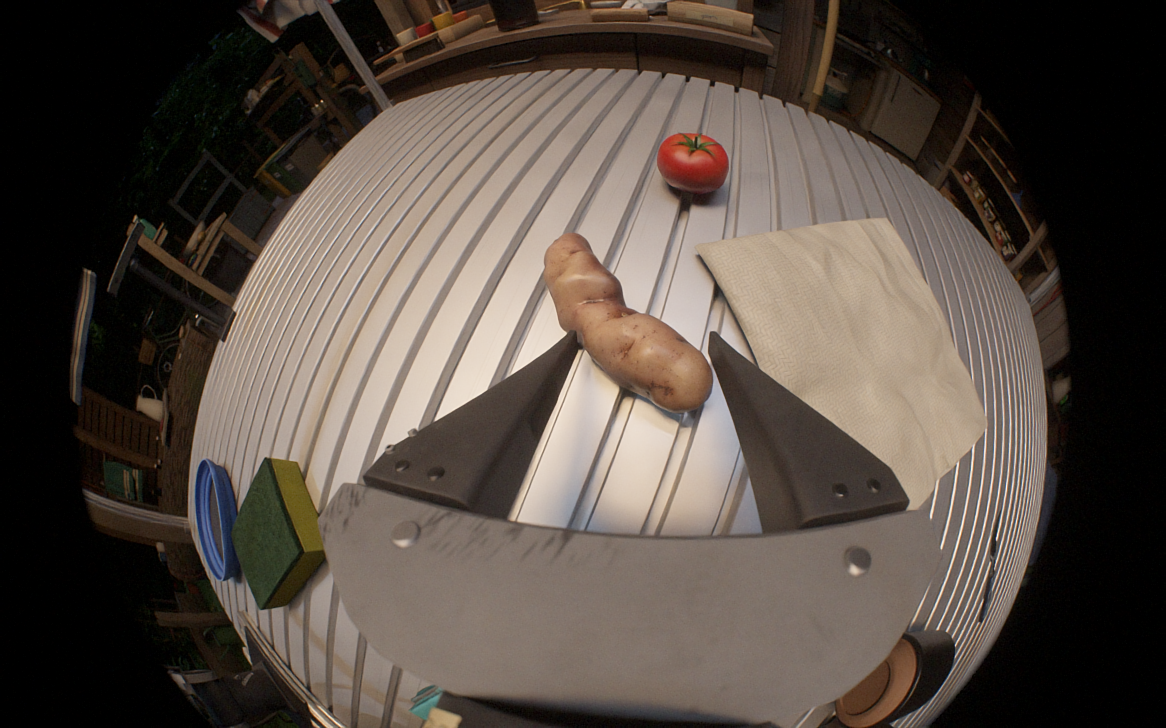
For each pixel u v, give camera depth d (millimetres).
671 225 209
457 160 288
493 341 204
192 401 866
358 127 1595
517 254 223
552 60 435
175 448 724
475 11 459
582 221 224
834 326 156
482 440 82
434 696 118
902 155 1048
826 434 66
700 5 260
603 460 182
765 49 241
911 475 110
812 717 74
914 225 171
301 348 247
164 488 592
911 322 142
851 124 1201
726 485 154
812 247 170
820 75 279
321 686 132
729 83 367
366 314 242
